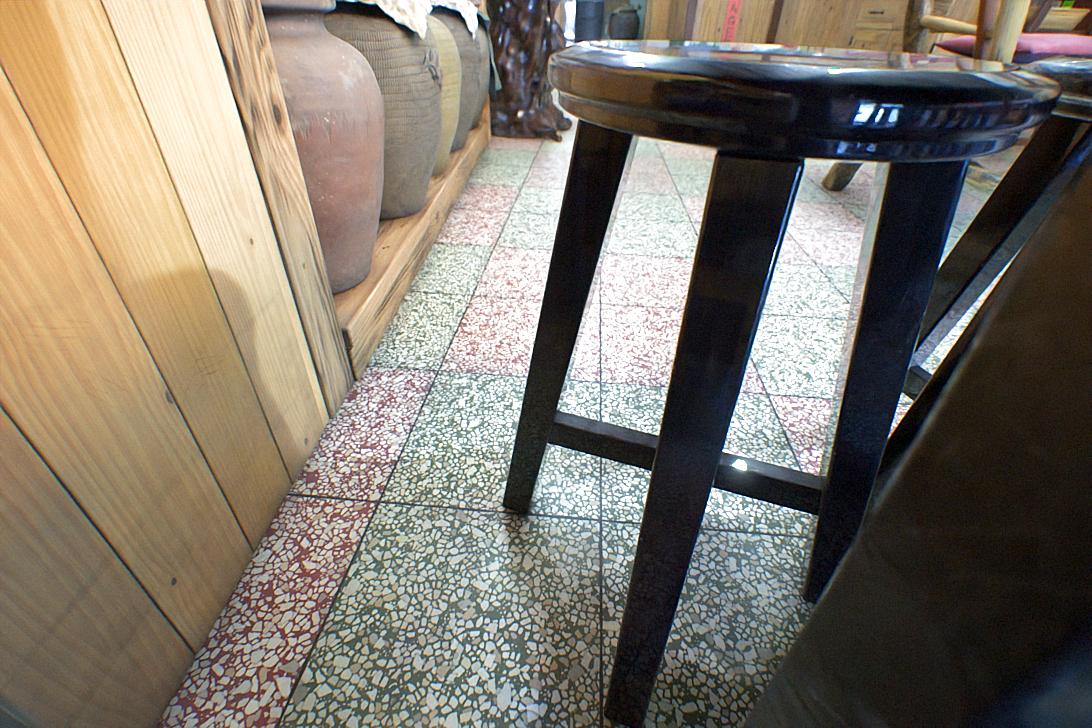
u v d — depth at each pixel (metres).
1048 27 2.235
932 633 0.119
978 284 0.582
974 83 0.218
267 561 0.593
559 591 0.574
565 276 0.446
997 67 0.270
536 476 0.610
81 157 0.365
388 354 0.954
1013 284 0.097
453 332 1.027
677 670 0.508
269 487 0.627
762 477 0.506
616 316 1.103
